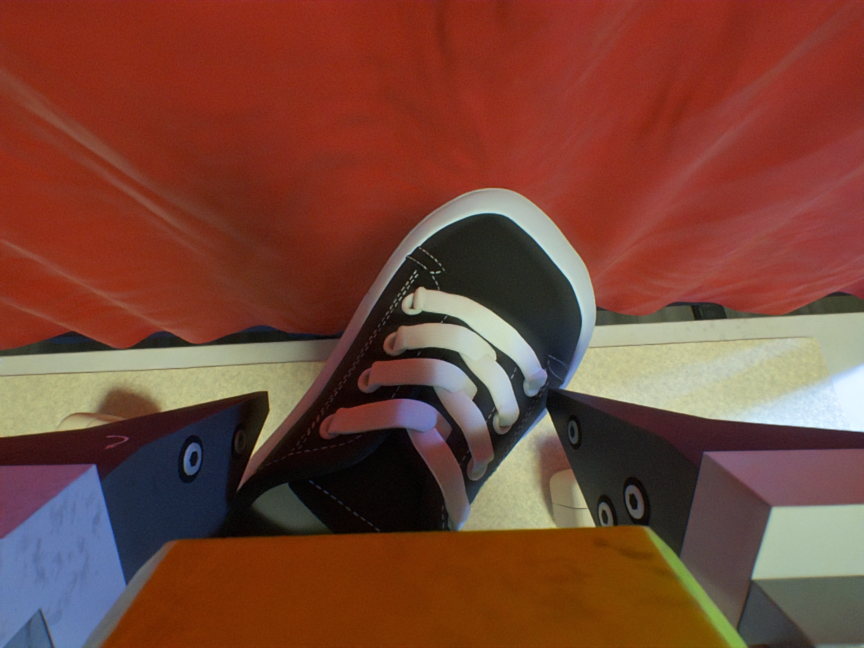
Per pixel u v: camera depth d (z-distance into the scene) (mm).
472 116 160
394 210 238
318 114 168
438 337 102
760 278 347
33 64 130
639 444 71
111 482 54
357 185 214
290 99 159
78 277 252
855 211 259
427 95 157
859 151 195
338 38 142
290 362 371
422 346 102
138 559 59
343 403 102
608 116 183
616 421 79
